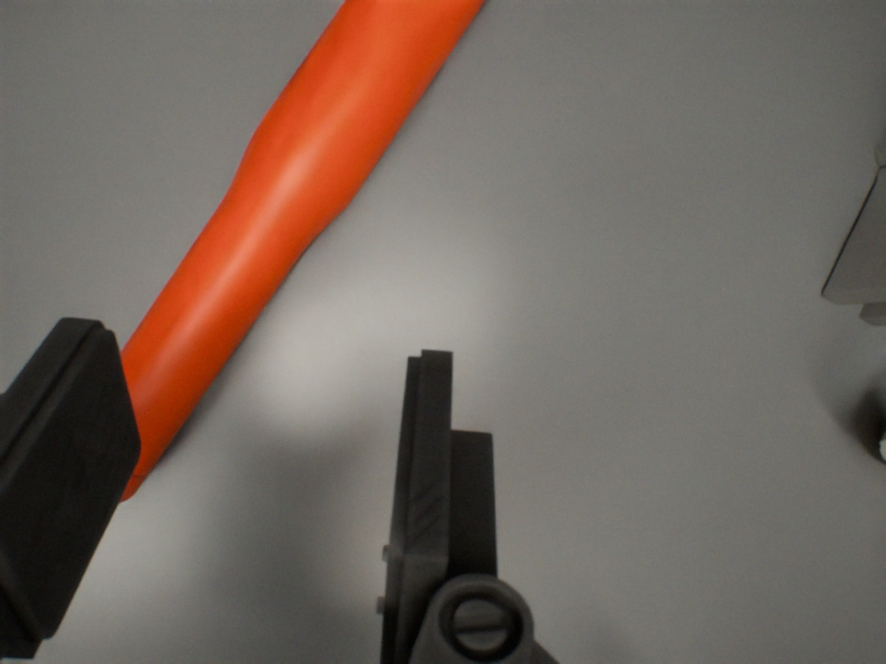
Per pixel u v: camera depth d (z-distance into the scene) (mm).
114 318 263
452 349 280
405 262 278
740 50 298
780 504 298
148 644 263
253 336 269
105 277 262
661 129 293
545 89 286
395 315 277
